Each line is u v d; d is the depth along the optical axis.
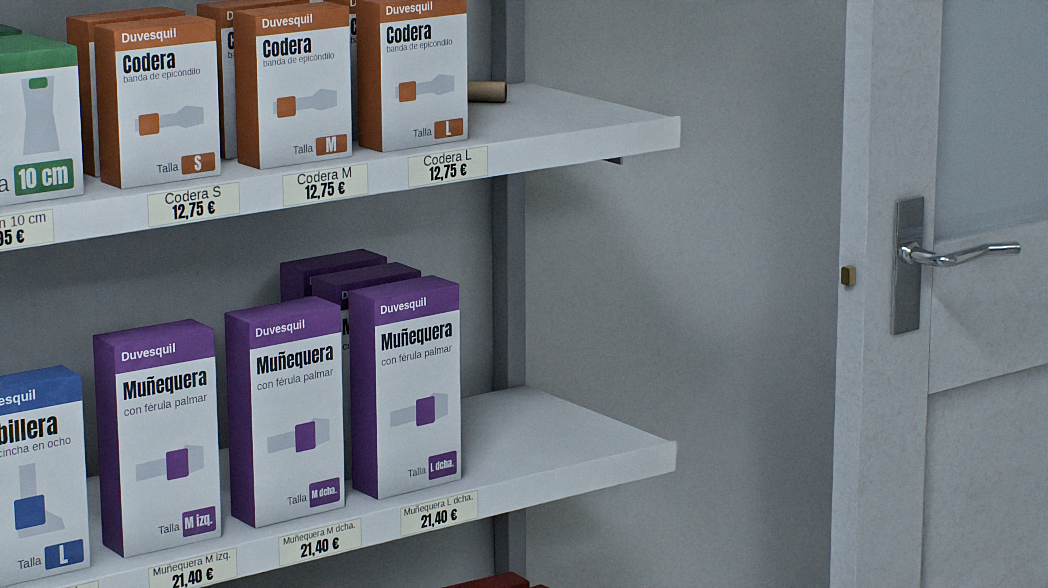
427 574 2.857
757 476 3.157
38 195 2.190
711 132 2.997
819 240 3.137
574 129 2.497
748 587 3.187
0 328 2.483
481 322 2.829
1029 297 2.910
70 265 2.514
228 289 2.627
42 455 2.244
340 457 2.435
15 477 2.233
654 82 2.931
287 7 2.329
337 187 2.328
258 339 2.351
